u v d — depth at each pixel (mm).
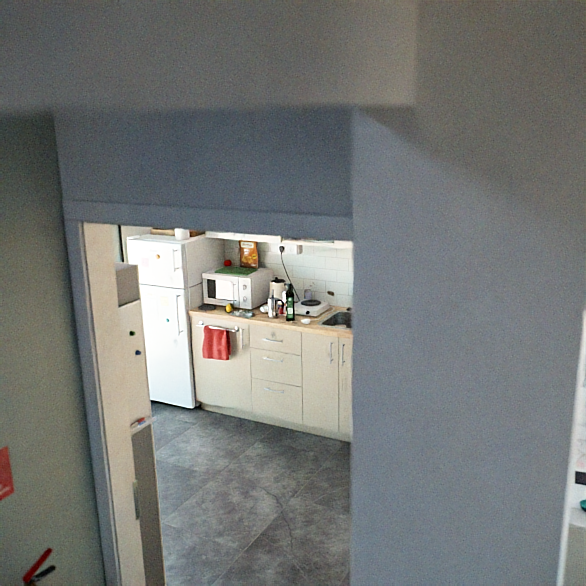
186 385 5515
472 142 1152
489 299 1207
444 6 1118
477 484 1311
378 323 1324
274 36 735
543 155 1104
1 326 2039
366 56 966
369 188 1262
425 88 1166
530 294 1170
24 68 453
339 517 4103
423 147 1194
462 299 1231
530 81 1085
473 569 1363
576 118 1067
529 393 1216
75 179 2150
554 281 1146
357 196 1277
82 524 2448
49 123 2115
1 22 433
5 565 2153
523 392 1221
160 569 3319
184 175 1944
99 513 2499
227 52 660
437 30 1133
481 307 1218
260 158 1812
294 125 1740
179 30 592
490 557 1338
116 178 2068
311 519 4090
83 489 2432
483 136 1141
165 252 5264
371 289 1312
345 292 5304
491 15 1087
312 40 815
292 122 1740
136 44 546
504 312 1200
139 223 2052
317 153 1729
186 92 610
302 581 3554
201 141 1887
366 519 1457
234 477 4578
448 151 1175
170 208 1981
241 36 678
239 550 3816
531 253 1152
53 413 2264
